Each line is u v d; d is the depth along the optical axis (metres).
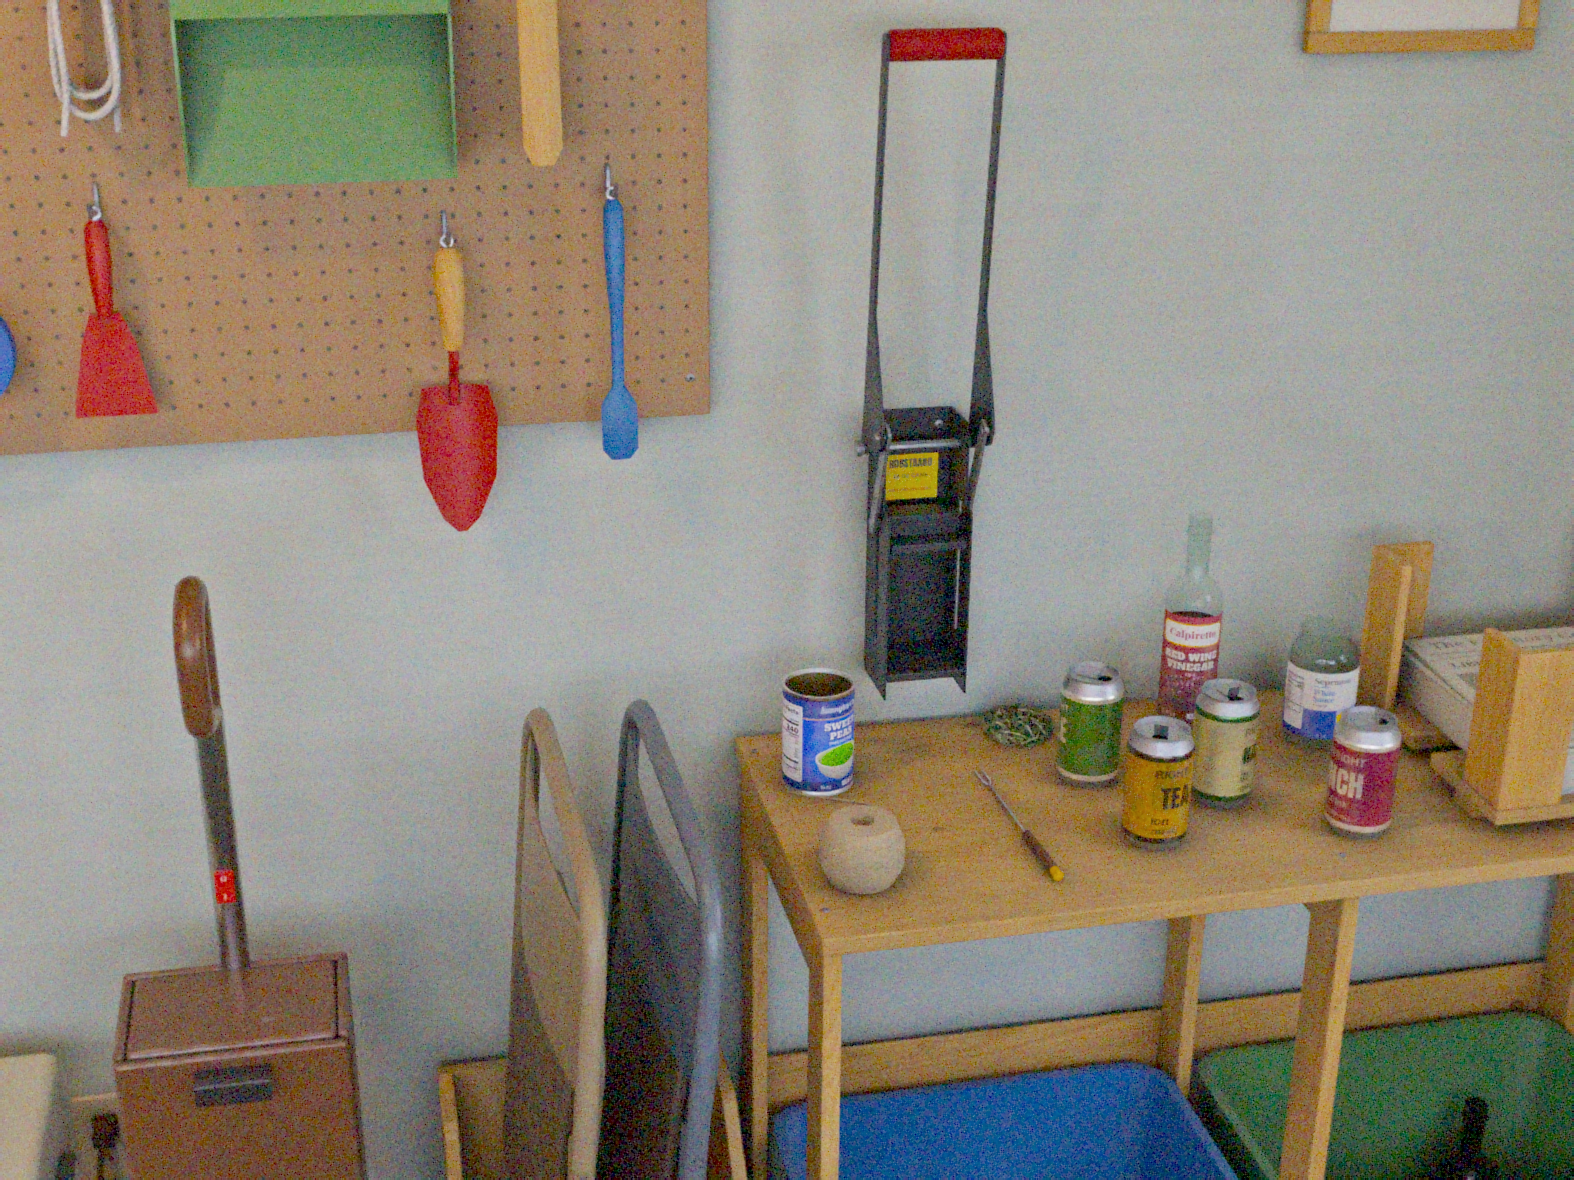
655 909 1.940
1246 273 2.231
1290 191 2.207
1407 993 2.608
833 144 2.084
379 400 2.059
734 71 2.037
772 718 2.307
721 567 2.227
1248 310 2.247
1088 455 2.270
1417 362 2.314
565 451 2.143
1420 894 2.590
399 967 2.323
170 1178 1.976
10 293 1.947
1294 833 2.082
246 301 1.996
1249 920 2.548
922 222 2.134
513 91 1.977
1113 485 2.290
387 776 2.234
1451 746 2.267
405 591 2.162
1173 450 2.290
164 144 1.927
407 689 2.202
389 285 2.020
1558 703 2.030
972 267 2.163
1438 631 2.452
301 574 2.131
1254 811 2.125
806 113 2.067
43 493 2.045
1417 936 2.614
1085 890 1.975
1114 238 2.184
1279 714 2.341
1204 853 2.043
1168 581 2.349
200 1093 1.916
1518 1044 2.620
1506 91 2.217
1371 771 2.035
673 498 2.187
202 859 2.224
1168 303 2.224
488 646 2.204
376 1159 2.409
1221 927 2.543
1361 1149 2.621
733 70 2.036
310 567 2.131
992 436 2.125
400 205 1.994
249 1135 1.976
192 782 2.189
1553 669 2.014
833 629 2.282
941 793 2.159
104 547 2.077
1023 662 2.348
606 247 2.005
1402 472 2.362
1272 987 2.594
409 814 2.256
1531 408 2.367
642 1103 2.051
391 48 1.901
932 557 2.270
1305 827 2.094
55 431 2.003
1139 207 2.178
